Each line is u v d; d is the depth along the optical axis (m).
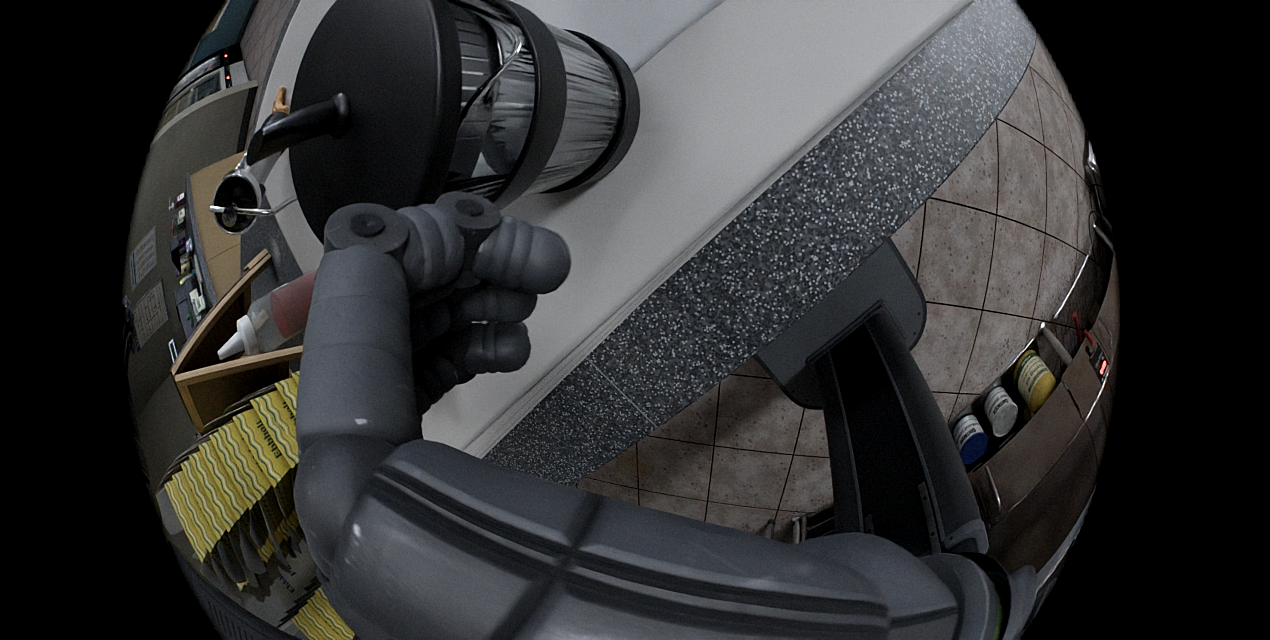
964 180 0.762
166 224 1.190
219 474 0.272
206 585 0.068
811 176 0.220
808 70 0.187
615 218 0.268
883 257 0.749
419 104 0.083
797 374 0.931
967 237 0.819
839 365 0.777
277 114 0.310
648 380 0.321
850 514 0.463
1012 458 0.621
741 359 0.286
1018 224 0.706
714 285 0.271
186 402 0.287
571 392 0.353
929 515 0.333
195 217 0.930
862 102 0.186
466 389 0.393
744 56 0.197
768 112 0.207
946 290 0.906
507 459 0.429
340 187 0.105
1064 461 0.374
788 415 1.257
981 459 1.012
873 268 0.767
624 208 0.263
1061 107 0.336
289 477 0.393
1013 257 0.753
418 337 0.074
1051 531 0.289
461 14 0.090
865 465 0.509
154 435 1.213
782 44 0.186
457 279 0.056
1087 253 0.495
